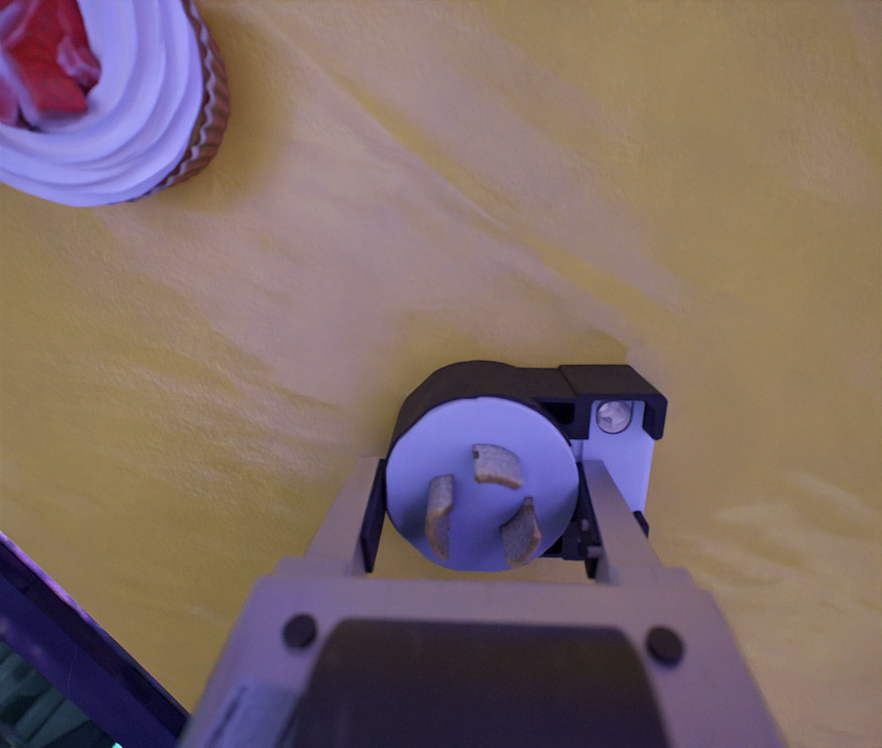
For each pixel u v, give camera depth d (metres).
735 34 0.148
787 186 0.160
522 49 0.150
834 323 0.172
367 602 0.095
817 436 0.184
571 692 0.063
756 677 0.217
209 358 0.179
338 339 0.177
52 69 0.109
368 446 0.188
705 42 0.149
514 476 0.131
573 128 0.156
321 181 0.162
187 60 0.119
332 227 0.166
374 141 0.158
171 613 0.212
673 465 0.189
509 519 0.152
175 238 0.168
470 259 0.168
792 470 0.188
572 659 0.067
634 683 0.064
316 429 0.187
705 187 0.160
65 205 0.165
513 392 0.147
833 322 0.172
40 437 0.189
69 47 0.109
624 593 0.095
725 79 0.152
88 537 0.202
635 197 0.162
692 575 0.203
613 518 0.134
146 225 0.166
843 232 0.164
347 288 0.171
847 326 0.173
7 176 0.128
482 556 0.156
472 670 0.066
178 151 0.127
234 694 0.081
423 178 0.161
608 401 0.156
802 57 0.150
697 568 0.202
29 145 0.121
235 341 0.177
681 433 0.185
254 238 0.167
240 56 0.152
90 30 0.111
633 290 0.170
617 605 0.093
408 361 0.179
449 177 0.161
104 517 0.199
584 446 0.160
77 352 0.179
